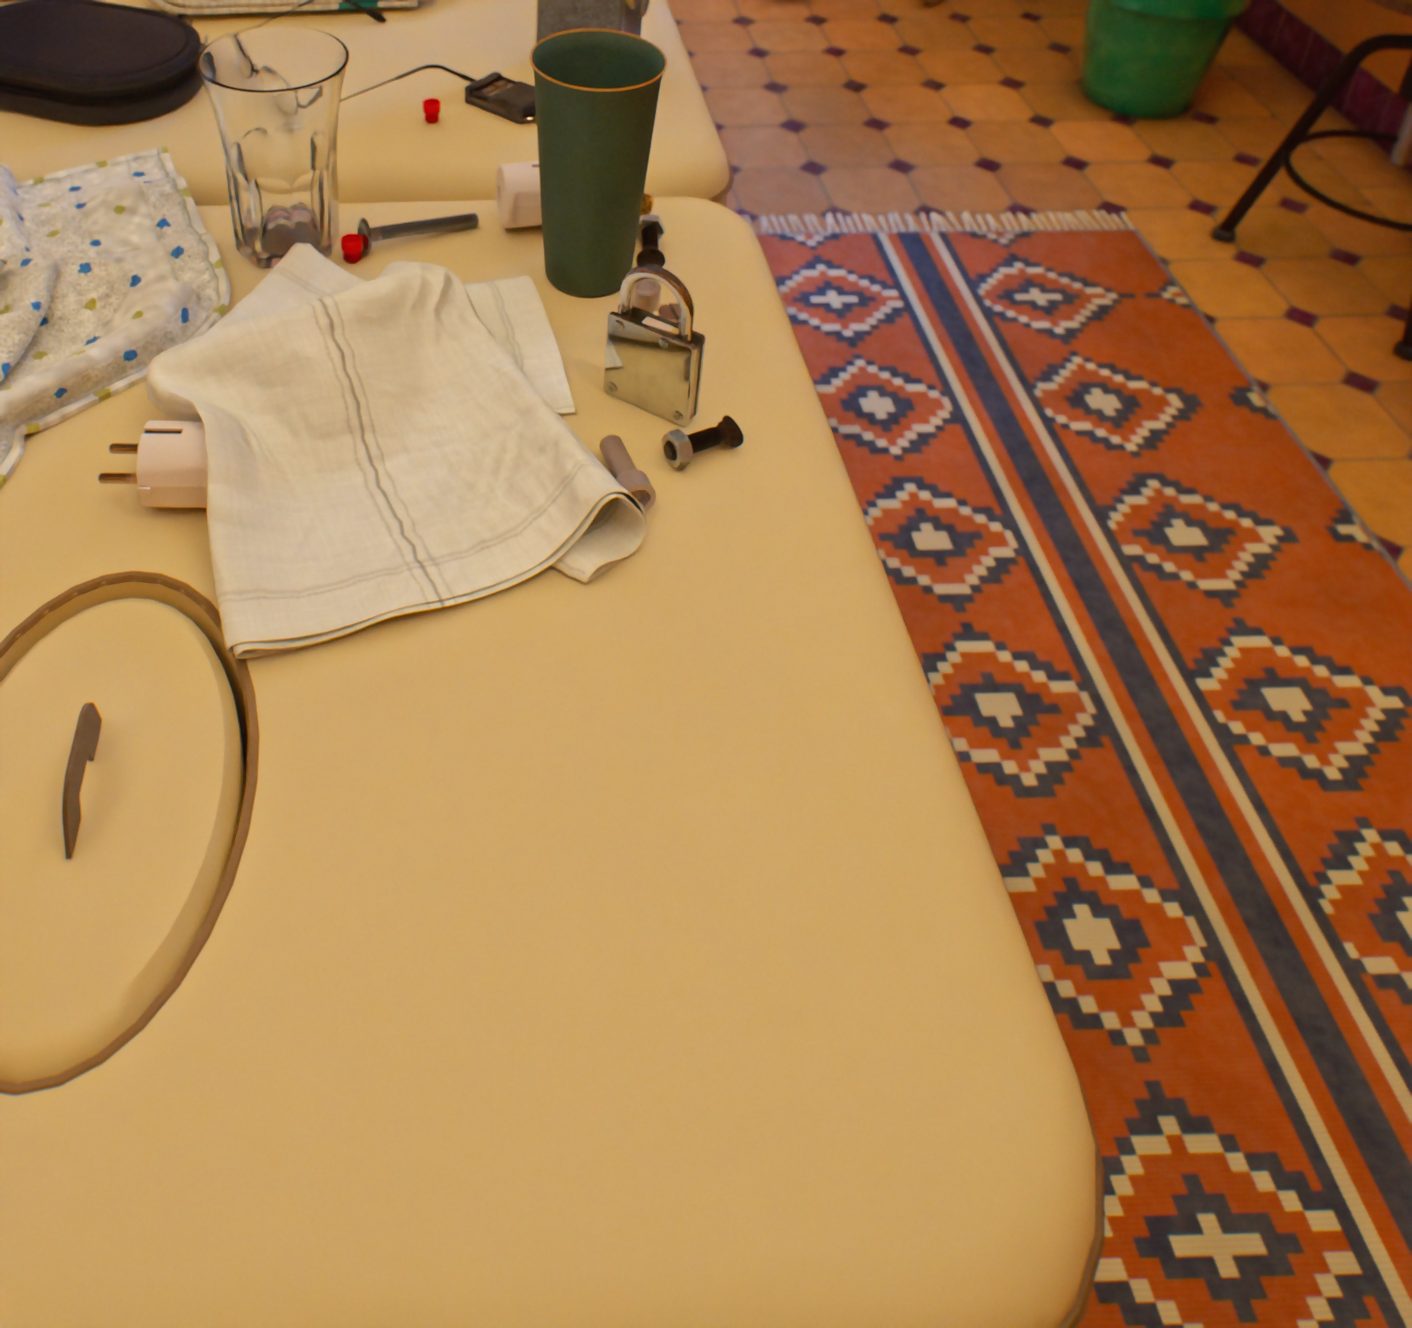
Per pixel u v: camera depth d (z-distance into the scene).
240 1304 0.404
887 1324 0.404
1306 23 2.664
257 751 0.559
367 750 0.560
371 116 1.011
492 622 0.616
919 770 0.554
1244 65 2.742
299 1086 0.453
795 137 2.493
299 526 0.650
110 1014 0.475
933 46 2.811
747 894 0.509
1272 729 1.431
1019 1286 0.414
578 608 0.623
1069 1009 1.192
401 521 0.662
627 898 0.508
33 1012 0.473
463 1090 0.452
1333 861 1.308
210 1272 0.410
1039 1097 0.453
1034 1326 0.413
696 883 0.512
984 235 2.211
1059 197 2.323
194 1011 0.473
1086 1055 1.160
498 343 0.744
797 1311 0.405
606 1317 0.404
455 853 0.522
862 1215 0.422
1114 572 1.612
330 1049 0.463
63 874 0.515
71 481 0.690
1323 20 2.613
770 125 2.530
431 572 0.633
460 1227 0.419
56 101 0.993
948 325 2.011
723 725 0.571
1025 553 1.636
